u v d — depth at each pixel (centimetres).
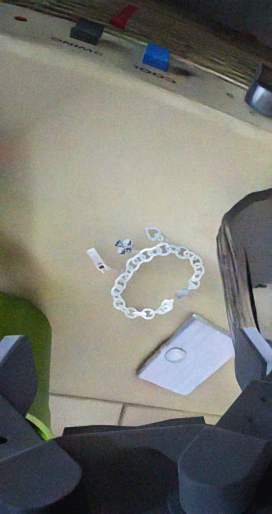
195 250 28.2
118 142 21.5
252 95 24.6
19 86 18.3
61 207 24.0
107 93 19.4
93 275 28.5
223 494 5.8
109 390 39.4
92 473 6.9
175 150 22.4
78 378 37.3
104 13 29.4
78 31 20.1
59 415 41.7
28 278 27.7
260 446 6.6
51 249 26.2
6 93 18.4
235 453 6.4
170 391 41.0
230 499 5.9
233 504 5.9
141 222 25.8
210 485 5.7
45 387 27.1
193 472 5.9
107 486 6.6
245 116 23.2
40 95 18.8
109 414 42.9
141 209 25.1
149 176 23.4
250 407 8.3
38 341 27.9
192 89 22.5
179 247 27.5
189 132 21.7
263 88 24.1
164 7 41.5
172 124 21.2
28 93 18.6
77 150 21.5
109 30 25.0
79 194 23.6
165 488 6.7
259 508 6.5
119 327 32.9
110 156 22.1
